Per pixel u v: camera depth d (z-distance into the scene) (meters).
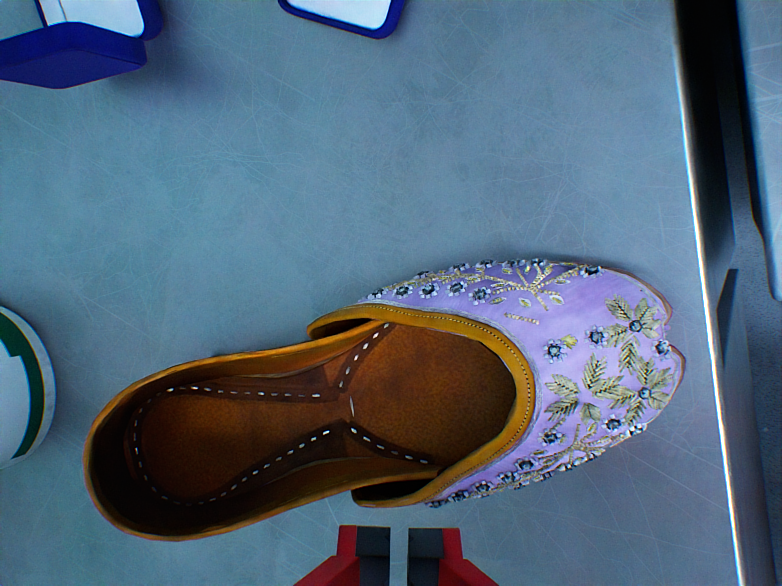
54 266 0.448
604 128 0.349
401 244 0.383
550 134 0.357
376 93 0.381
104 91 0.429
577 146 0.353
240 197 0.408
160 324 0.429
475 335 0.326
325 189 0.393
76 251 0.443
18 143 0.449
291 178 0.398
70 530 0.460
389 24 0.366
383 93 0.379
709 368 0.343
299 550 0.414
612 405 0.319
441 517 0.388
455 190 0.372
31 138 0.446
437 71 0.370
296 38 0.391
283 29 0.393
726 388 0.400
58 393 0.455
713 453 0.346
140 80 0.421
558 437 0.323
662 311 0.318
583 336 0.316
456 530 0.263
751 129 0.333
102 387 0.445
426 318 0.339
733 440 0.407
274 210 0.402
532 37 0.356
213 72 0.407
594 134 0.351
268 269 0.406
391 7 0.364
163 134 0.419
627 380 0.316
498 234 0.368
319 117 0.391
